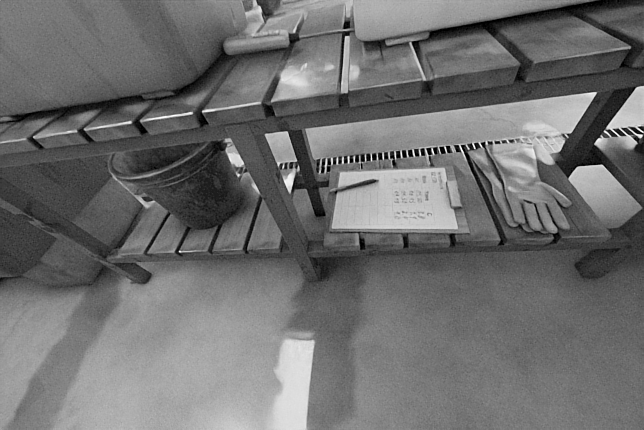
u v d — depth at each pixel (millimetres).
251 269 841
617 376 516
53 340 807
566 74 277
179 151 739
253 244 654
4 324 882
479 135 1054
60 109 462
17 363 779
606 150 639
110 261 764
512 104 1146
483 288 671
